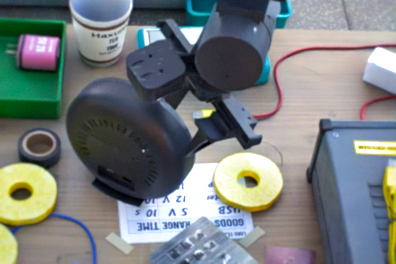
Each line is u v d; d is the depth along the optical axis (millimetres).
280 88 1316
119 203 1174
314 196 1194
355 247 1042
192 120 1270
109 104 1079
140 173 1123
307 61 1360
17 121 1242
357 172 1108
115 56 1310
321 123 1147
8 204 1143
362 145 1134
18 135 1228
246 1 935
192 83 1024
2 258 1095
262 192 1191
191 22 2360
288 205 1197
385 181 1093
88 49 1289
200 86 1025
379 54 1325
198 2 2588
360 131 1148
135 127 1076
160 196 1142
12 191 1168
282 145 1257
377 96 1329
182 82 982
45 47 1285
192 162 1122
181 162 1096
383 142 1140
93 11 1317
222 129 1028
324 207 1144
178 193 1192
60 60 1311
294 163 1240
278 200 1200
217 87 946
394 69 1309
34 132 1208
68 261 1117
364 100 1322
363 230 1057
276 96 1311
